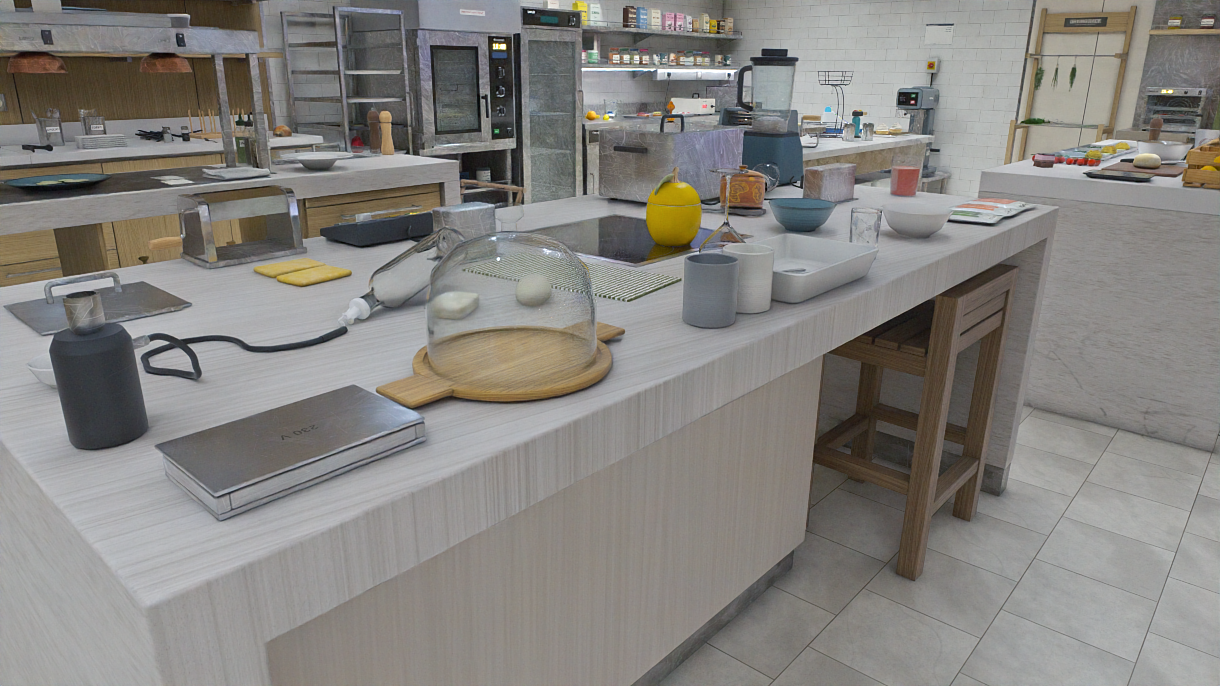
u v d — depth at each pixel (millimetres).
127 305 1243
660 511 1557
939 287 1656
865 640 1889
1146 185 2787
